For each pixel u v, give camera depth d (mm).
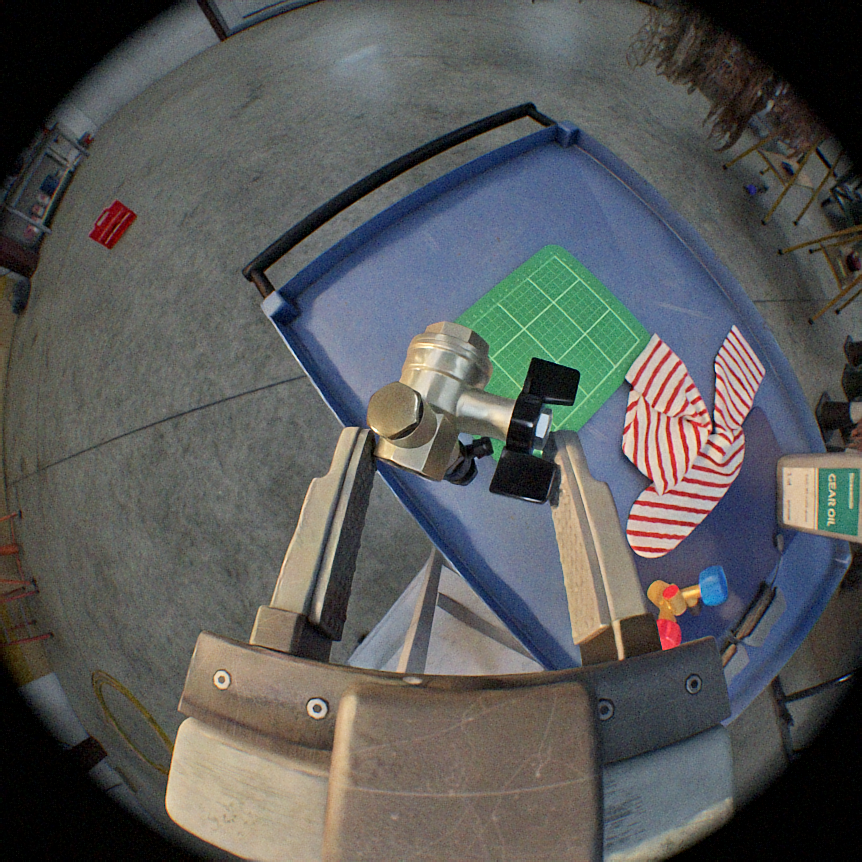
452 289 351
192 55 1981
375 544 1181
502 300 343
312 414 1243
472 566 324
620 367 327
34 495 1408
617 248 342
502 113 347
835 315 1065
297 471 1228
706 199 1205
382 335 352
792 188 1159
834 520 182
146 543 1261
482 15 1529
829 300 1077
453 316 348
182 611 1215
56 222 1802
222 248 1370
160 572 1241
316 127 1420
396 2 1678
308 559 77
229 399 1280
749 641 249
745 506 298
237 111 1543
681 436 301
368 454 116
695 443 289
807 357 1079
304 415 1245
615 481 320
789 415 302
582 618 72
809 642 888
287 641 58
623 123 1286
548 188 356
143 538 1265
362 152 1362
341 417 319
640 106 1297
